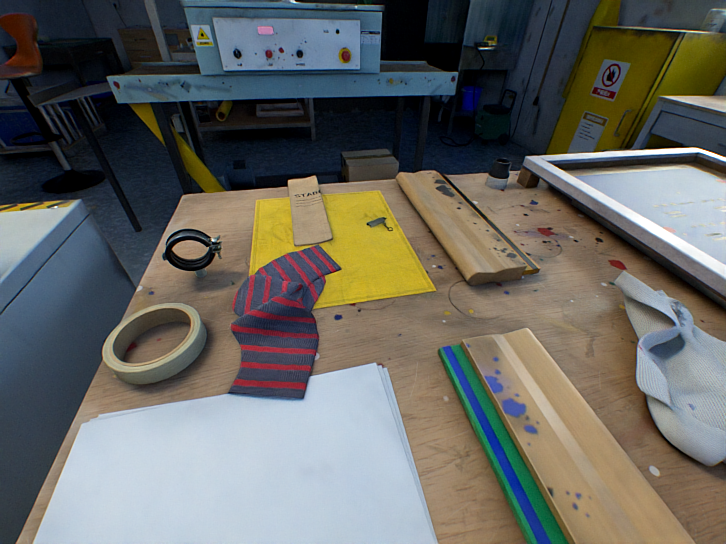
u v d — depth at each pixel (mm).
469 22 2992
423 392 316
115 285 619
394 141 2178
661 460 271
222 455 264
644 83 1720
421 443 278
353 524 230
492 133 3361
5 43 3058
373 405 301
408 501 242
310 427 284
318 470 257
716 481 258
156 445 268
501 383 297
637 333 367
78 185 2412
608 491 233
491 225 535
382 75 1508
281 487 247
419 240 527
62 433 447
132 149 3090
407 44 4011
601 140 2013
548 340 370
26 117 2669
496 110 3241
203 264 427
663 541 209
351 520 232
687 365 313
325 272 447
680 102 1457
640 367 313
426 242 523
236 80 1394
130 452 264
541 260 491
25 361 405
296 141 3369
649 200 589
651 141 1911
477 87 3652
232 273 450
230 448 269
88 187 2420
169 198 2312
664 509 221
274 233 531
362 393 311
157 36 1620
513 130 3526
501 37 3133
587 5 2481
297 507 238
